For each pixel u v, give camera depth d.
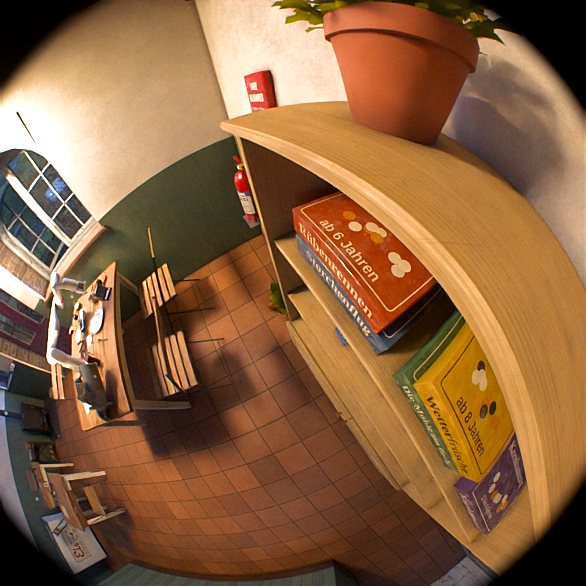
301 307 0.721
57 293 0.619
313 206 0.358
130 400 0.751
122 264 1.314
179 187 1.166
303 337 0.970
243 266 1.881
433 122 0.089
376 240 0.306
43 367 1.113
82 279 1.078
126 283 1.332
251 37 0.212
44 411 1.022
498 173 0.107
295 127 0.141
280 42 0.199
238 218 1.723
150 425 1.263
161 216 1.258
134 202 1.017
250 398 1.349
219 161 1.173
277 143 0.129
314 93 0.325
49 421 1.078
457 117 0.113
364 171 0.091
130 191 0.934
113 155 0.646
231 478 1.036
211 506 0.877
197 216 1.465
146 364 1.546
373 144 0.112
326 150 0.107
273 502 0.907
